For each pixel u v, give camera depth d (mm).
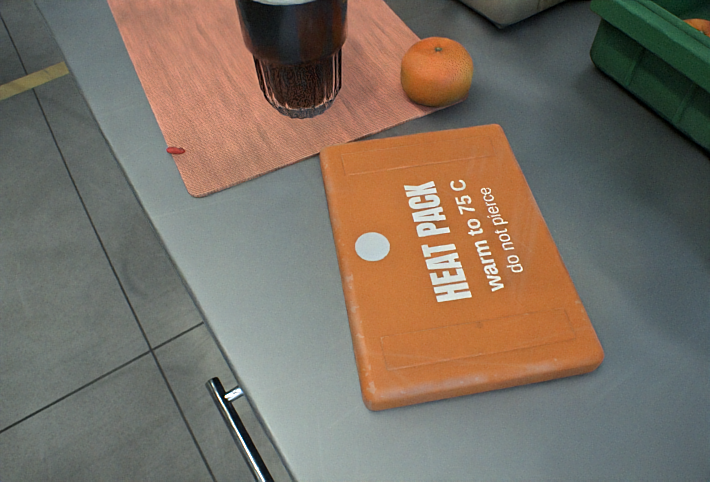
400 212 395
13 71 1878
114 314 1339
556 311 348
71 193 1558
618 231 417
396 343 336
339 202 400
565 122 485
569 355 333
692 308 379
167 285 1386
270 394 345
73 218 1507
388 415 338
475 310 350
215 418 1196
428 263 369
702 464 319
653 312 378
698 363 356
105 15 580
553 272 366
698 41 414
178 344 1295
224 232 416
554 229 418
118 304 1355
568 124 483
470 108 495
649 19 429
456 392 331
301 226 420
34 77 1856
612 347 363
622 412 338
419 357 331
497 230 385
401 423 335
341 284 390
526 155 462
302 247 409
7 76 1863
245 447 421
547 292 357
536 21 571
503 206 398
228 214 426
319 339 366
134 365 1265
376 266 369
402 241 380
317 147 462
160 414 1200
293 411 339
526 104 498
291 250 407
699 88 431
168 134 471
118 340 1300
